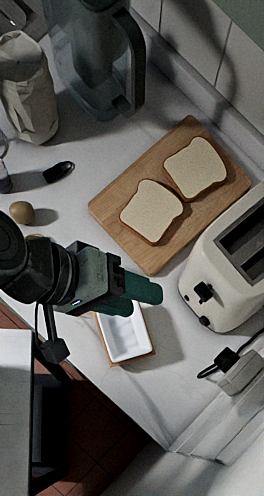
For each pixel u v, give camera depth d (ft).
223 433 1.641
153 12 2.666
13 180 2.878
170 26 2.656
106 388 2.904
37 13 2.884
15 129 2.755
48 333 1.629
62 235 2.894
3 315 5.811
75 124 2.902
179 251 2.896
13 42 2.400
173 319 2.932
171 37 2.715
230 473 1.189
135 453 5.899
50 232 2.889
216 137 2.955
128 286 1.697
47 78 2.470
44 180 2.889
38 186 2.886
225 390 2.277
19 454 3.256
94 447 5.869
